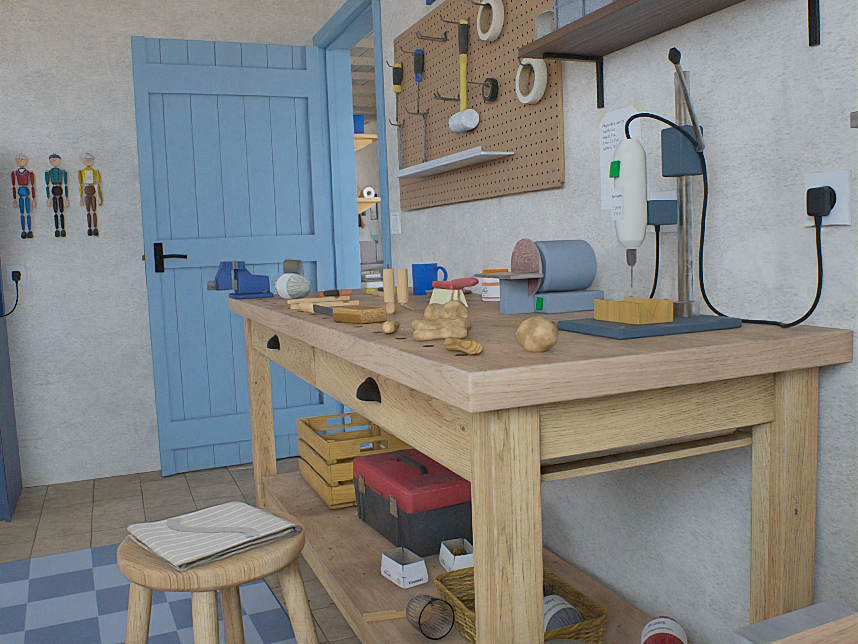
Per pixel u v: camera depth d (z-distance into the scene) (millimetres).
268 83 3713
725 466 1458
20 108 3435
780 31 1258
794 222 1267
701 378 1065
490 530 1012
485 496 1018
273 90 3726
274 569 1122
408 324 1528
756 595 1259
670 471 1608
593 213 1796
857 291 1166
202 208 3650
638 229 1243
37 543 2845
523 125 2012
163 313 3613
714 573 1504
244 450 3815
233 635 1354
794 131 1251
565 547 2021
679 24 1462
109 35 3551
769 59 1285
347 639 2072
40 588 2430
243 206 3728
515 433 1000
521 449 1005
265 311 2116
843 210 1166
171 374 3647
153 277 3565
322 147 3896
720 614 1495
